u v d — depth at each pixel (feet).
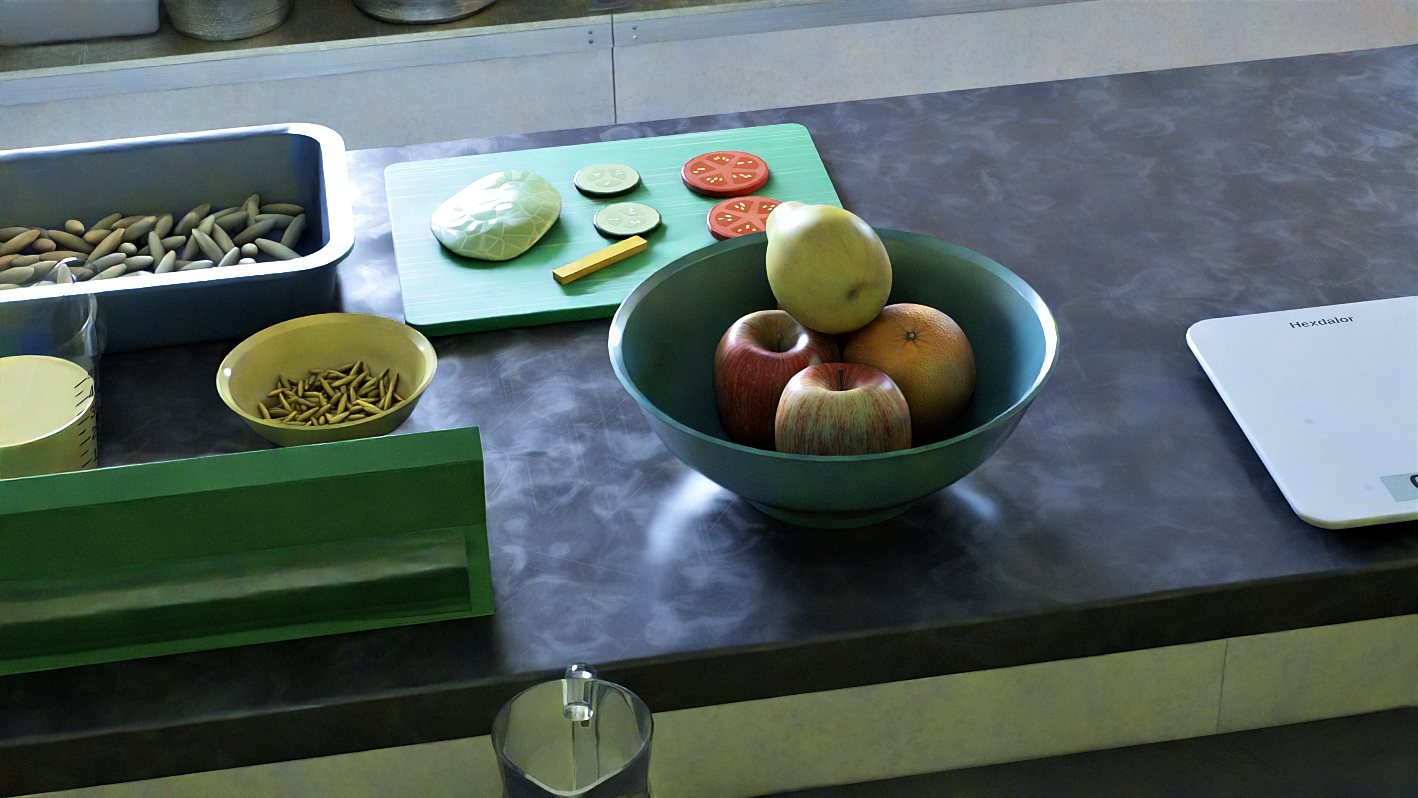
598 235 5.594
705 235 5.582
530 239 5.542
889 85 11.765
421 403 5.104
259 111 11.299
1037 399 5.061
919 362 4.697
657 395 4.790
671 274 4.919
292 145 5.704
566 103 11.534
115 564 4.317
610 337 4.711
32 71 10.968
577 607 4.532
